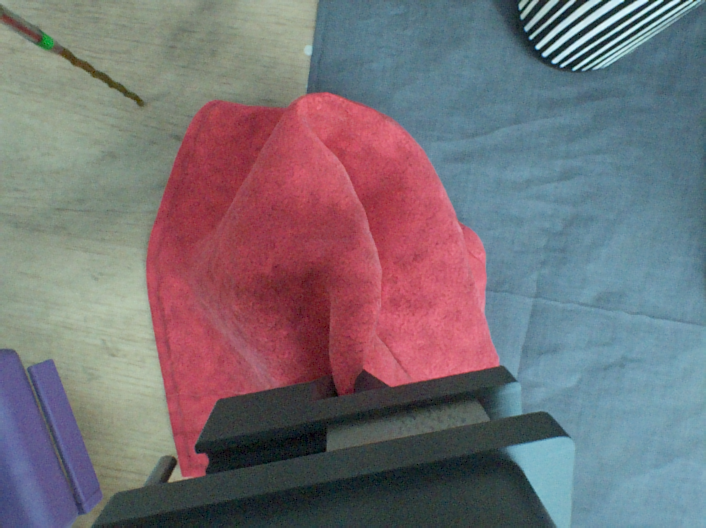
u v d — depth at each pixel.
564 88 0.202
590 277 0.213
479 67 0.203
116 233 0.222
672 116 0.202
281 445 0.087
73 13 0.209
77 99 0.214
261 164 0.151
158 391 0.232
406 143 0.167
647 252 0.210
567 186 0.208
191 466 0.232
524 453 0.065
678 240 0.209
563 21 0.160
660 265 0.211
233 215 0.156
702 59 0.198
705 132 0.202
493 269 0.214
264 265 0.142
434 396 0.081
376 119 0.161
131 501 0.068
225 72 0.210
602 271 0.212
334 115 0.164
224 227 0.161
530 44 0.185
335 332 0.132
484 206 0.211
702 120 0.202
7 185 0.221
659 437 0.222
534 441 0.064
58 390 0.188
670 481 0.225
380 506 0.061
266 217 0.148
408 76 0.205
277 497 0.065
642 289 0.213
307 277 0.145
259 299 0.152
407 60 0.204
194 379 0.226
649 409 0.220
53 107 0.215
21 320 0.230
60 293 0.227
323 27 0.204
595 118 0.203
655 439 0.223
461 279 0.170
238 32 0.207
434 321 0.172
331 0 0.202
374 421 0.080
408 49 0.203
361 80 0.206
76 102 0.214
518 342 0.219
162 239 0.217
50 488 0.170
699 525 0.227
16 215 0.223
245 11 0.206
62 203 0.221
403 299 0.171
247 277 0.146
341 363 0.127
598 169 0.206
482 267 0.189
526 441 0.065
